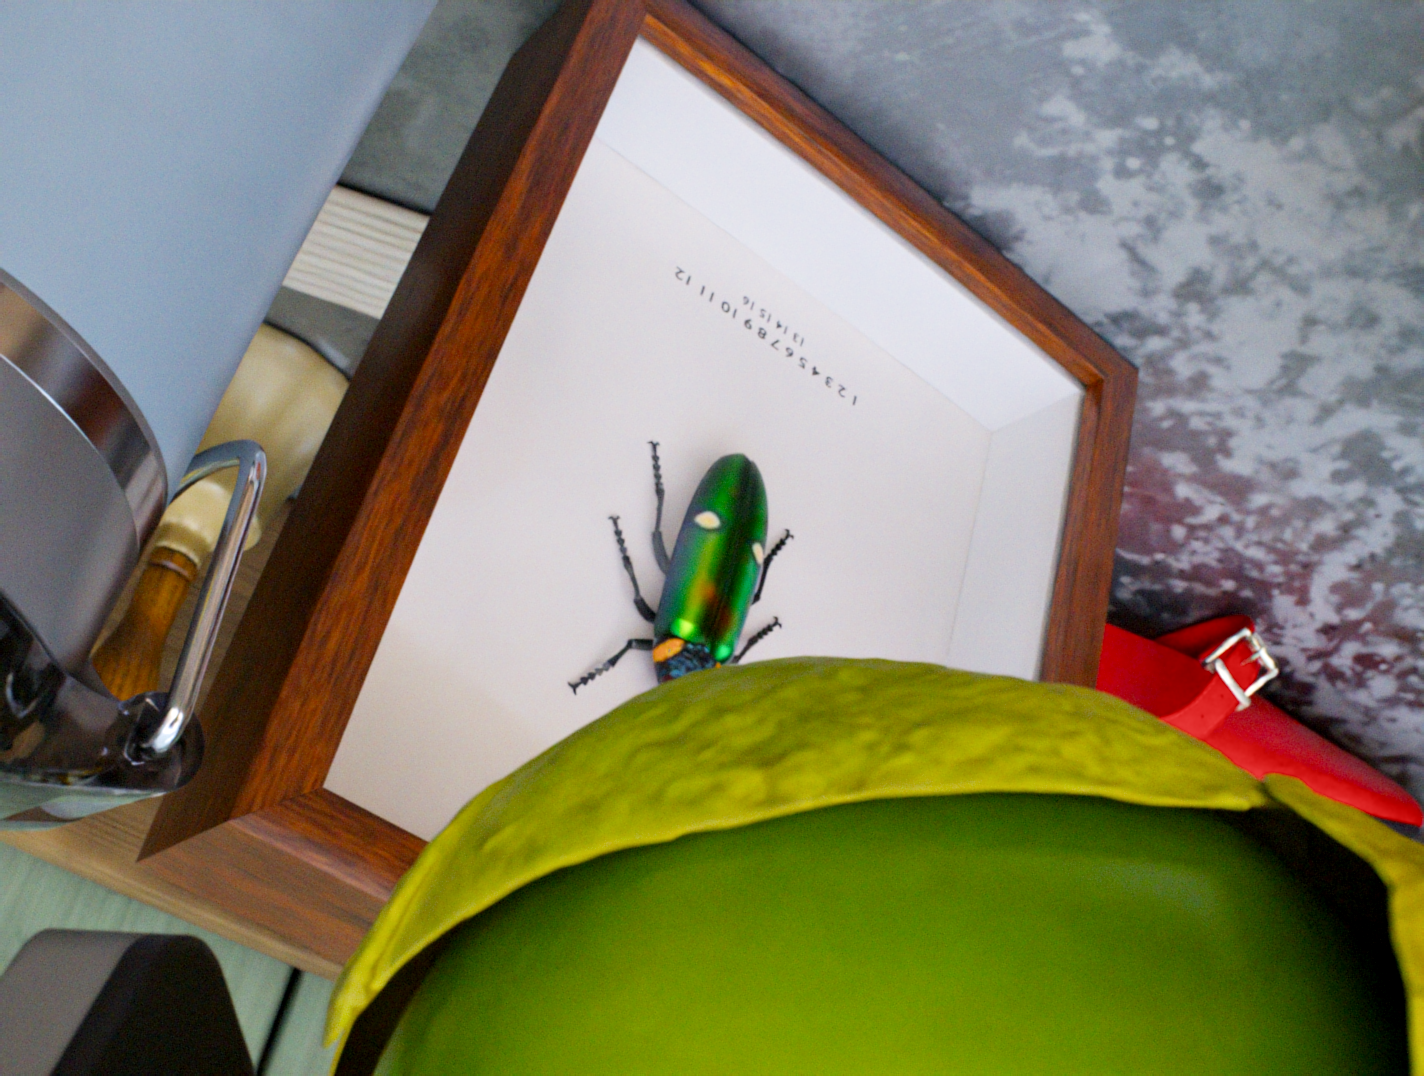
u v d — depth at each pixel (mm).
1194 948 52
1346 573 476
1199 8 326
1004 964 50
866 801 57
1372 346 395
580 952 56
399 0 227
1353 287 380
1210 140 356
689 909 55
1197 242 383
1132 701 480
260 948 541
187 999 66
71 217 172
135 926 539
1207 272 390
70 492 172
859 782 56
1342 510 452
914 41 356
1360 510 449
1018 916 52
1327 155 349
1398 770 563
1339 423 422
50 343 169
